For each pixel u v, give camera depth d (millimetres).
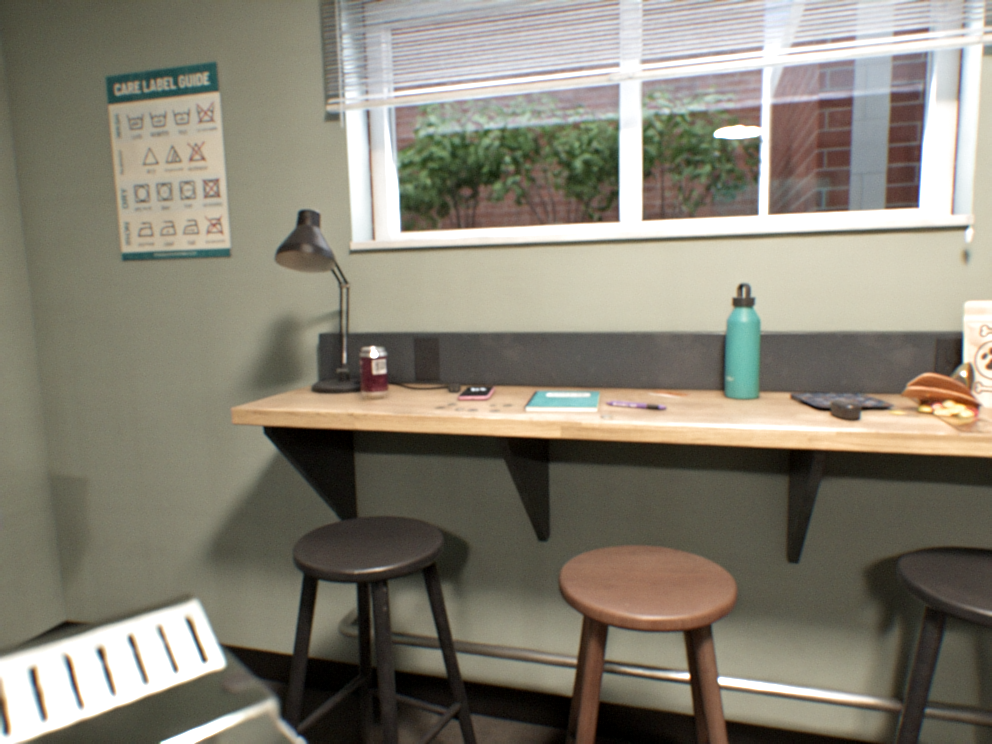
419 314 1968
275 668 2273
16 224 2319
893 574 1699
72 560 2474
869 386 1618
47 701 529
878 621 1723
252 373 2154
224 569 2285
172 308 2208
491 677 2053
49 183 2283
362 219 2051
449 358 1911
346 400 1714
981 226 1551
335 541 1571
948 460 1632
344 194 1986
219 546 2278
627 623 1197
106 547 2420
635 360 1766
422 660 2114
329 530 1636
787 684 1682
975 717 1555
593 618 1233
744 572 1801
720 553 1813
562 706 1995
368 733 1850
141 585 2397
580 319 1838
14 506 2327
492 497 1977
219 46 2038
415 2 1811
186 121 2099
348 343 1895
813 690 1657
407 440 2031
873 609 1723
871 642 1734
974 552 1416
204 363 2200
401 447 2039
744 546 1793
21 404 2346
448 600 2061
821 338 1634
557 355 1822
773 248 1680
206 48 2051
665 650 1890
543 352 1832
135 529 2372
